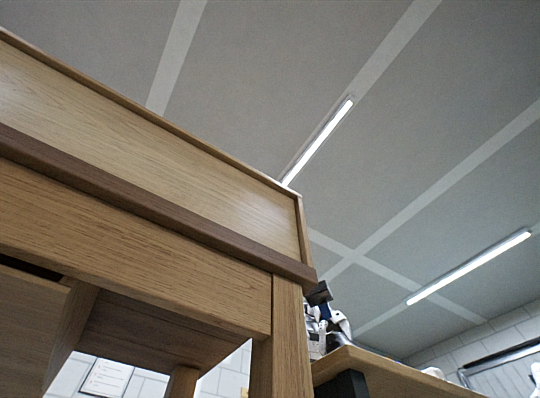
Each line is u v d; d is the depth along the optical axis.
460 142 1.878
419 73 1.624
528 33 1.483
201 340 0.627
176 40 1.564
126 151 0.494
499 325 3.107
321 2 1.433
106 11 1.492
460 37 1.506
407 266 2.682
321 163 2.018
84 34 1.563
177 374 0.691
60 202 0.341
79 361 1.871
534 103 1.704
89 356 1.922
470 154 1.930
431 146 1.904
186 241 0.412
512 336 2.959
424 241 2.467
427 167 2.006
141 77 1.694
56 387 1.711
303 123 1.837
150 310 0.556
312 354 0.637
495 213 2.243
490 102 1.710
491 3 1.410
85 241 0.321
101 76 1.699
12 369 0.424
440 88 1.670
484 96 1.689
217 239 0.423
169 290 0.334
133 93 1.756
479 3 1.412
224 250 0.438
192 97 1.758
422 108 1.748
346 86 1.683
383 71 1.624
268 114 1.808
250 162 2.034
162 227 0.406
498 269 2.661
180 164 0.564
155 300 0.324
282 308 0.413
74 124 0.469
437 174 2.039
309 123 1.835
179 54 1.608
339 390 0.409
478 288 2.853
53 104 0.478
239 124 1.857
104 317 0.580
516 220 2.280
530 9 1.419
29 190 0.330
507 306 3.030
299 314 0.423
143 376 2.013
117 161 0.459
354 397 0.381
